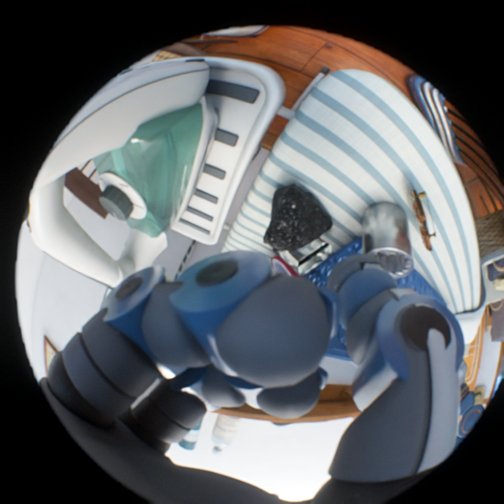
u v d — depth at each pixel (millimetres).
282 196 114
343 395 592
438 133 224
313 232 139
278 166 119
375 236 105
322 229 143
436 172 58
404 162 70
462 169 311
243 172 139
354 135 72
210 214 237
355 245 164
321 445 526
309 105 64
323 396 561
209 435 393
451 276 132
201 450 359
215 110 81
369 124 59
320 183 121
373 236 106
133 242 171
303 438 507
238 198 609
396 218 99
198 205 223
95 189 291
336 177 110
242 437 431
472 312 157
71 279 302
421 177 71
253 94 68
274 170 124
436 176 61
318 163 104
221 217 216
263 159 703
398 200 100
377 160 81
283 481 403
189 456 329
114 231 407
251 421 461
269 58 270
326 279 196
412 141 52
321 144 88
